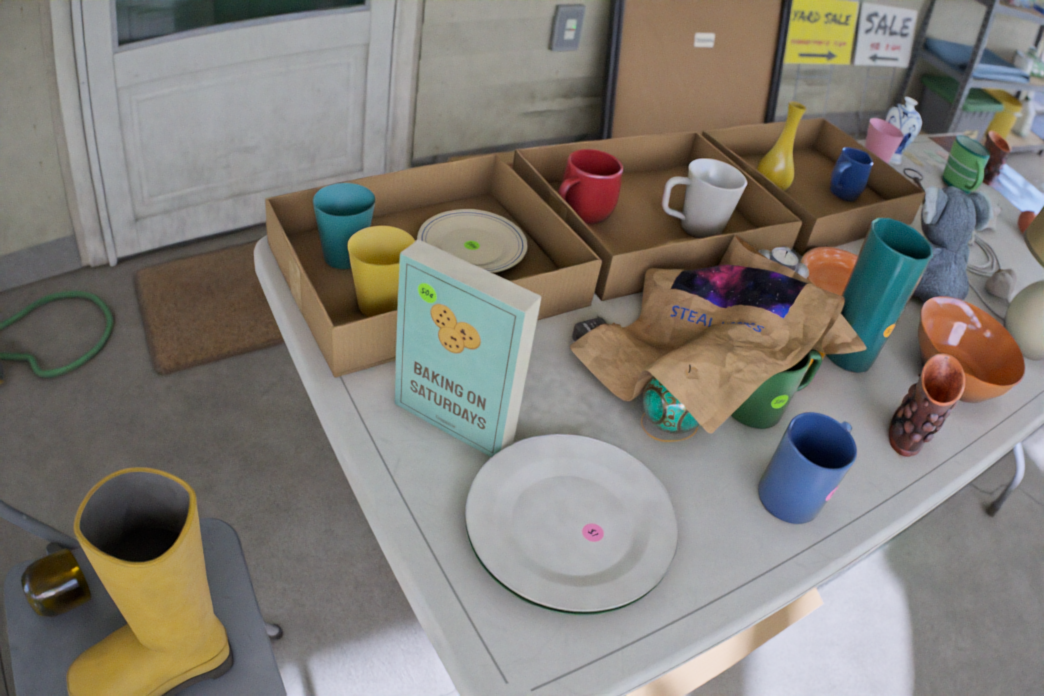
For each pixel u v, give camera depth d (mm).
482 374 765
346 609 1460
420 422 856
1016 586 1667
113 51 1672
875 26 3002
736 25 2609
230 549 1015
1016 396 1037
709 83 2701
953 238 1097
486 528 743
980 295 1216
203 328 1932
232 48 1849
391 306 943
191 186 2075
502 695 642
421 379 818
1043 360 1120
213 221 2182
